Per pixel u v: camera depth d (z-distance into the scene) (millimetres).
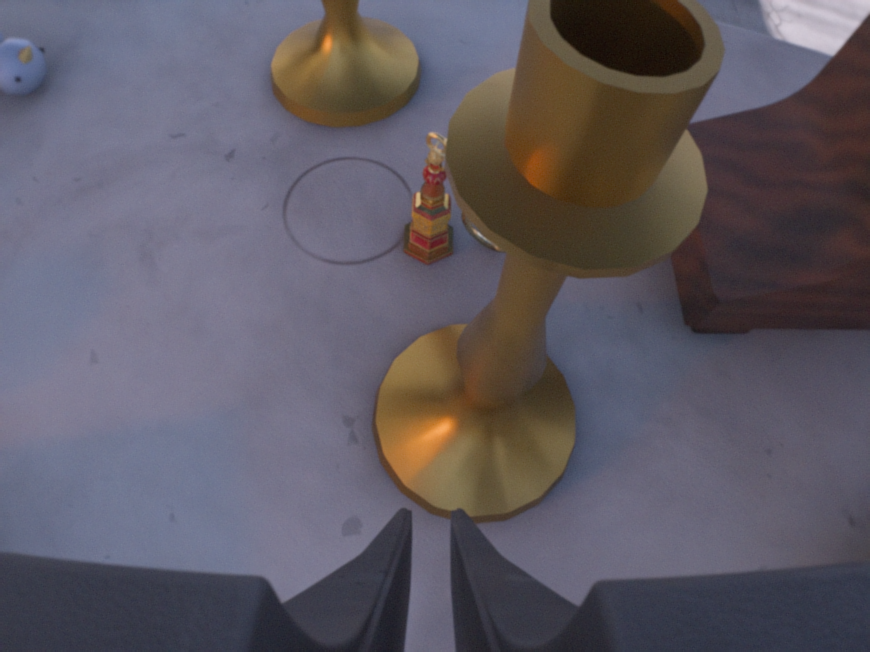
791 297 230
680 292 263
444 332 260
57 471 236
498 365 174
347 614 74
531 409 236
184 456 242
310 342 266
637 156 89
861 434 258
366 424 252
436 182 244
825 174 227
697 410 260
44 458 238
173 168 303
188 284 275
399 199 300
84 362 257
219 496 236
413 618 220
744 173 246
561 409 245
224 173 303
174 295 273
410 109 326
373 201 299
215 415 250
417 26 355
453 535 123
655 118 81
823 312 242
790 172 238
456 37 352
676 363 269
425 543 232
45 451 239
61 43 343
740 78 353
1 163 302
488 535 235
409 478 233
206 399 253
